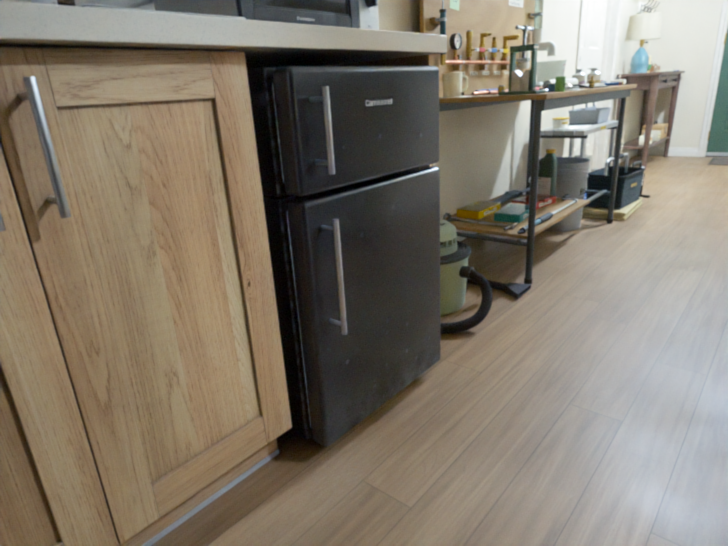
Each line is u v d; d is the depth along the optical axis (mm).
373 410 1230
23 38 577
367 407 1207
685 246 2410
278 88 878
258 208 924
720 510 953
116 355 767
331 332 1056
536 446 1149
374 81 1018
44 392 698
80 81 663
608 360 1480
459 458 1126
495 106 2761
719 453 1095
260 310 971
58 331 698
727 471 1044
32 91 588
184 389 881
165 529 969
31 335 673
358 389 1166
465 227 2202
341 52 1034
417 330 1321
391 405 1329
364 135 1024
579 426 1206
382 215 1117
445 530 945
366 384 1187
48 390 701
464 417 1264
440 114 2363
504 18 2513
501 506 991
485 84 2486
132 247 765
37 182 646
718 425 1181
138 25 670
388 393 1268
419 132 1168
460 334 1687
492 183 2900
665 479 1033
